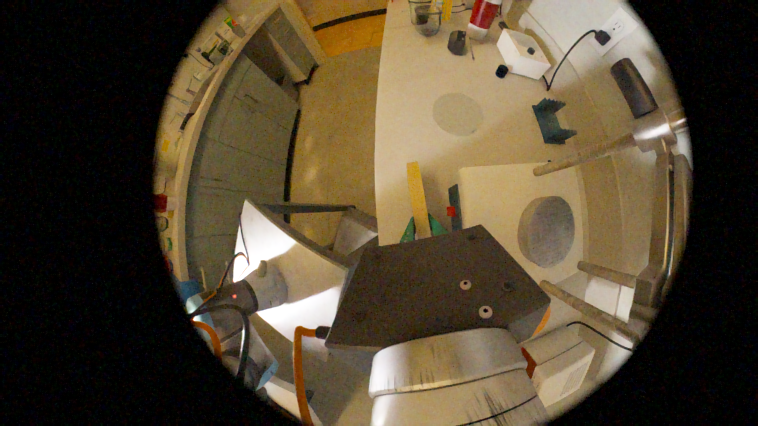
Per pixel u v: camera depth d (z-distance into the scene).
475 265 0.074
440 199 0.280
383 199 0.278
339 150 1.195
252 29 0.429
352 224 0.850
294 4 0.631
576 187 0.181
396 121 0.307
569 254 0.161
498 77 0.339
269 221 0.272
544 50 0.316
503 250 0.079
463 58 0.350
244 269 0.235
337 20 1.558
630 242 0.150
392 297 0.062
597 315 0.061
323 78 1.359
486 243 0.091
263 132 0.787
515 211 0.174
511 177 0.181
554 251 0.142
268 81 0.745
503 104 0.322
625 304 0.119
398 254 0.098
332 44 1.494
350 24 1.601
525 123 0.314
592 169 0.258
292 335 0.214
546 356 0.152
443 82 0.329
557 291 0.121
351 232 0.841
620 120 0.168
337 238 0.831
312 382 0.191
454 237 0.107
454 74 0.336
